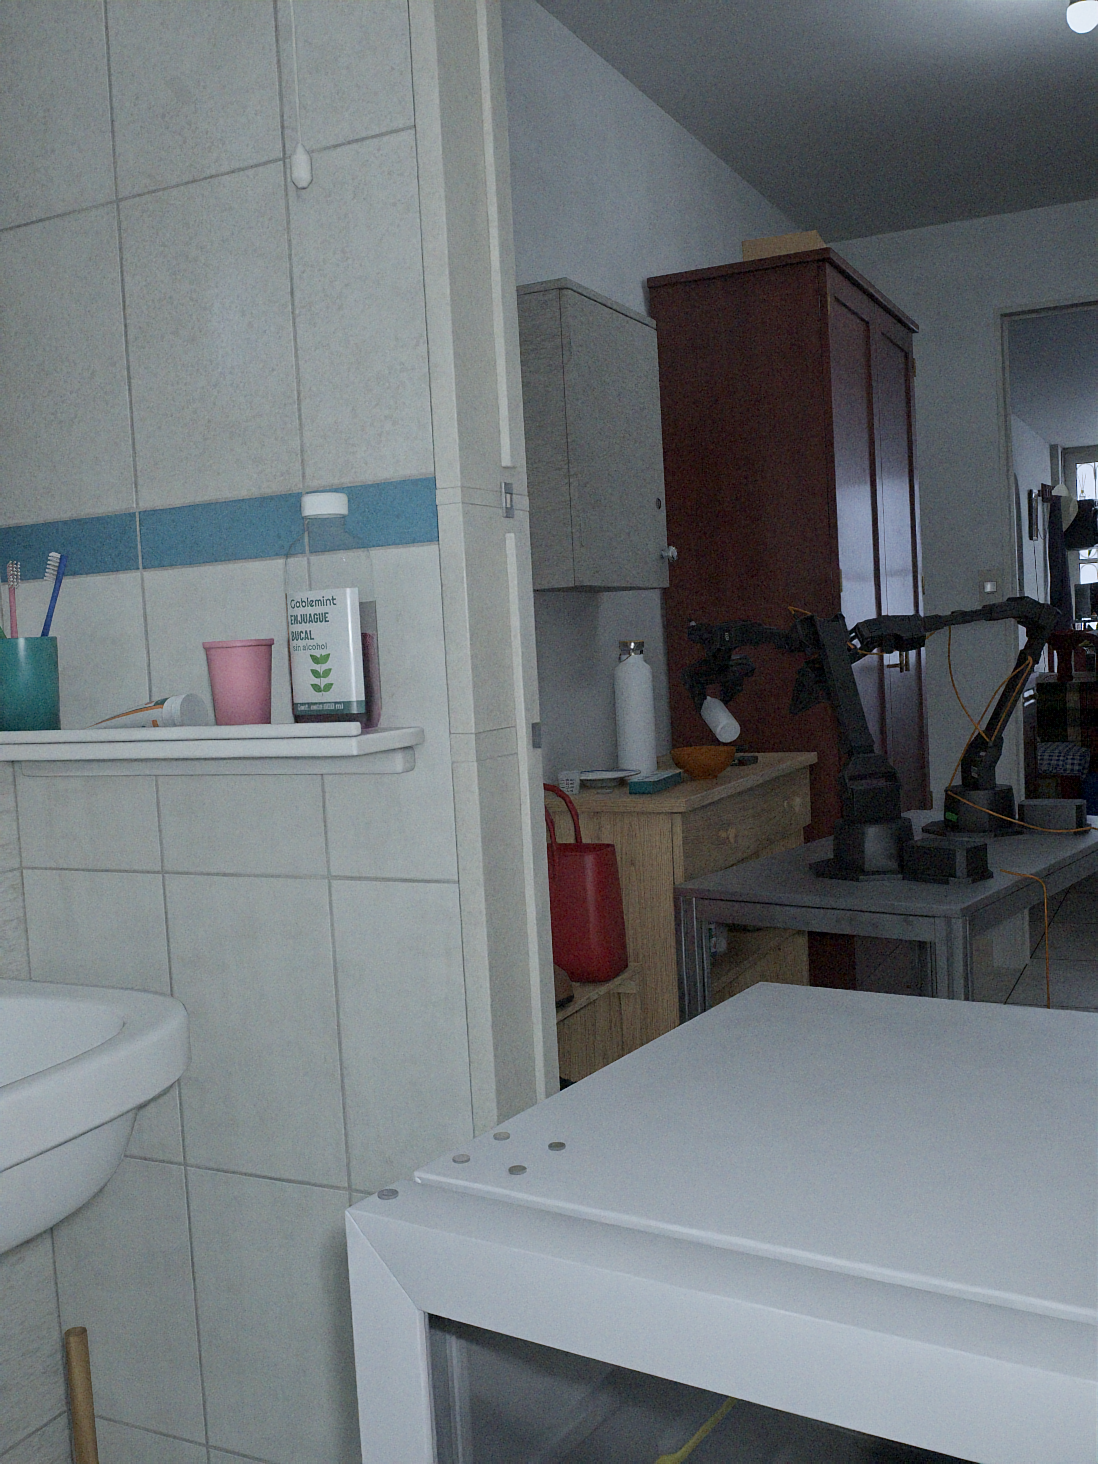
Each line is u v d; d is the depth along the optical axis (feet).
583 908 7.050
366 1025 4.290
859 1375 1.668
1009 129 11.523
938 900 6.654
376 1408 2.113
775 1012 3.060
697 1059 2.755
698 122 11.027
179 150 4.342
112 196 4.473
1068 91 10.728
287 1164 4.468
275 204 4.201
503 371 4.190
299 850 4.348
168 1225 4.714
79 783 4.731
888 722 11.102
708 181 11.637
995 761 8.596
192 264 4.354
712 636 8.976
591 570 8.120
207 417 4.374
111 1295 4.859
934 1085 2.520
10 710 4.474
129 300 4.475
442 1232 2.011
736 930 9.730
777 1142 2.286
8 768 4.831
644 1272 1.845
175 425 4.432
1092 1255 1.815
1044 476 32.454
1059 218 13.743
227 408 4.337
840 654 7.767
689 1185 2.129
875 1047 2.766
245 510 4.337
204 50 4.272
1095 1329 1.626
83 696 4.692
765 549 10.044
